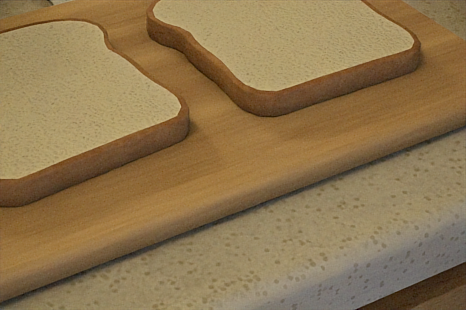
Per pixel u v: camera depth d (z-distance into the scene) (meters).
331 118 0.485
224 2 0.545
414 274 0.465
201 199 0.437
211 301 0.412
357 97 0.499
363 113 0.489
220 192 0.441
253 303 0.417
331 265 0.433
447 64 0.524
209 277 0.422
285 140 0.471
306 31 0.523
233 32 0.521
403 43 0.515
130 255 0.432
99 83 0.482
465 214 0.462
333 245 0.439
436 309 0.511
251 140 0.470
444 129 0.496
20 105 0.467
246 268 0.427
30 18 0.554
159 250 0.434
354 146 0.470
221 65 0.496
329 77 0.489
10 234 0.417
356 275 0.442
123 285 0.418
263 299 0.419
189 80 0.509
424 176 0.477
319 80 0.487
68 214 0.428
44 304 0.409
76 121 0.458
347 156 0.468
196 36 0.517
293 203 0.460
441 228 0.457
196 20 0.529
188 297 0.413
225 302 0.413
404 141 0.484
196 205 0.436
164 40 0.531
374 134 0.476
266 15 0.535
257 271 0.425
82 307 0.408
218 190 0.442
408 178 0.476
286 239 0.441
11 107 0.465
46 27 0.522
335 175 0.477
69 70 0.490
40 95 0.473
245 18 0.532
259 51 0.507
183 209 0.434
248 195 0.447
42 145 0.443
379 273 0.450
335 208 0.458
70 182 0.440
